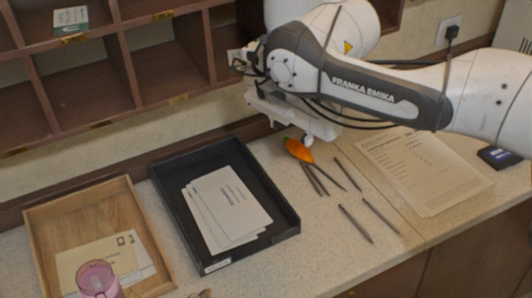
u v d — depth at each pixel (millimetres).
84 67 1046
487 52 588
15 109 951
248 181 1282
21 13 854
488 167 1303
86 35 808
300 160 1340
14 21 744
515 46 1503
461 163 1312
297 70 641
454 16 1519
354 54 685
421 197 1232
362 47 693
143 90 984
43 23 827
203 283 1080
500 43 1548
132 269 1093
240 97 1328
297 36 631
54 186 1212
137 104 936
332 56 623
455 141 1377
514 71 557
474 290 1594
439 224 1176
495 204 1214
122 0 878
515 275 1707
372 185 1270
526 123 546
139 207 1176
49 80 1016
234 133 1352
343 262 1108
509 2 1469
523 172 1288
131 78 895
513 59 569
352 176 1293
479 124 580
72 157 1198
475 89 565
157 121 1249
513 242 1480
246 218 1188
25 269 1117
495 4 1585
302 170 1313
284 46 637
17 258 1139
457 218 1187
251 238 1151
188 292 1065
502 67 564
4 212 1163
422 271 1284
